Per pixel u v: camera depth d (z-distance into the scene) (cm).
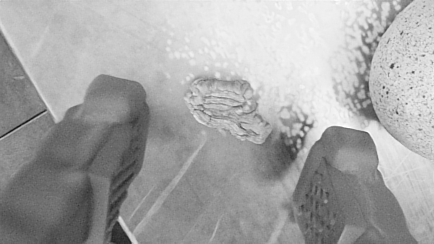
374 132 16.6
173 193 17.3
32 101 102.2
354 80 16.1
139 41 15.9
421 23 11.6
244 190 17.2
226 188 17.2
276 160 16.9
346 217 9.7
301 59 16.0
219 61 16.1
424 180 17.0
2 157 105.7
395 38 12.3
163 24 15.8
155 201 17.4
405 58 11.6
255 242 17.8
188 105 15.6
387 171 17.0
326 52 15.9
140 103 11.6
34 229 7.5
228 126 15.6
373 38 15.8
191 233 17.7
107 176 9.1
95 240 9.9
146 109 11.9
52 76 16.3
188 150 16.9
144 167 17.1
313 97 16.3
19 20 15.8
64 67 16.2
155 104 16.5
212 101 15.3
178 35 15.9
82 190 8.9
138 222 17.6
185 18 15.7
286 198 17.3
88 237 9.8
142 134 12.0
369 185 11.5
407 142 12.7
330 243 10.1
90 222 9.6
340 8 15.5
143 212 17.5
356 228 9.5
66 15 15.7
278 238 17.7
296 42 15.8
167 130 16.7
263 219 17.5
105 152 9.8
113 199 9.5
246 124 15.5
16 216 7.7
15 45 16.0
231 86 15.1
